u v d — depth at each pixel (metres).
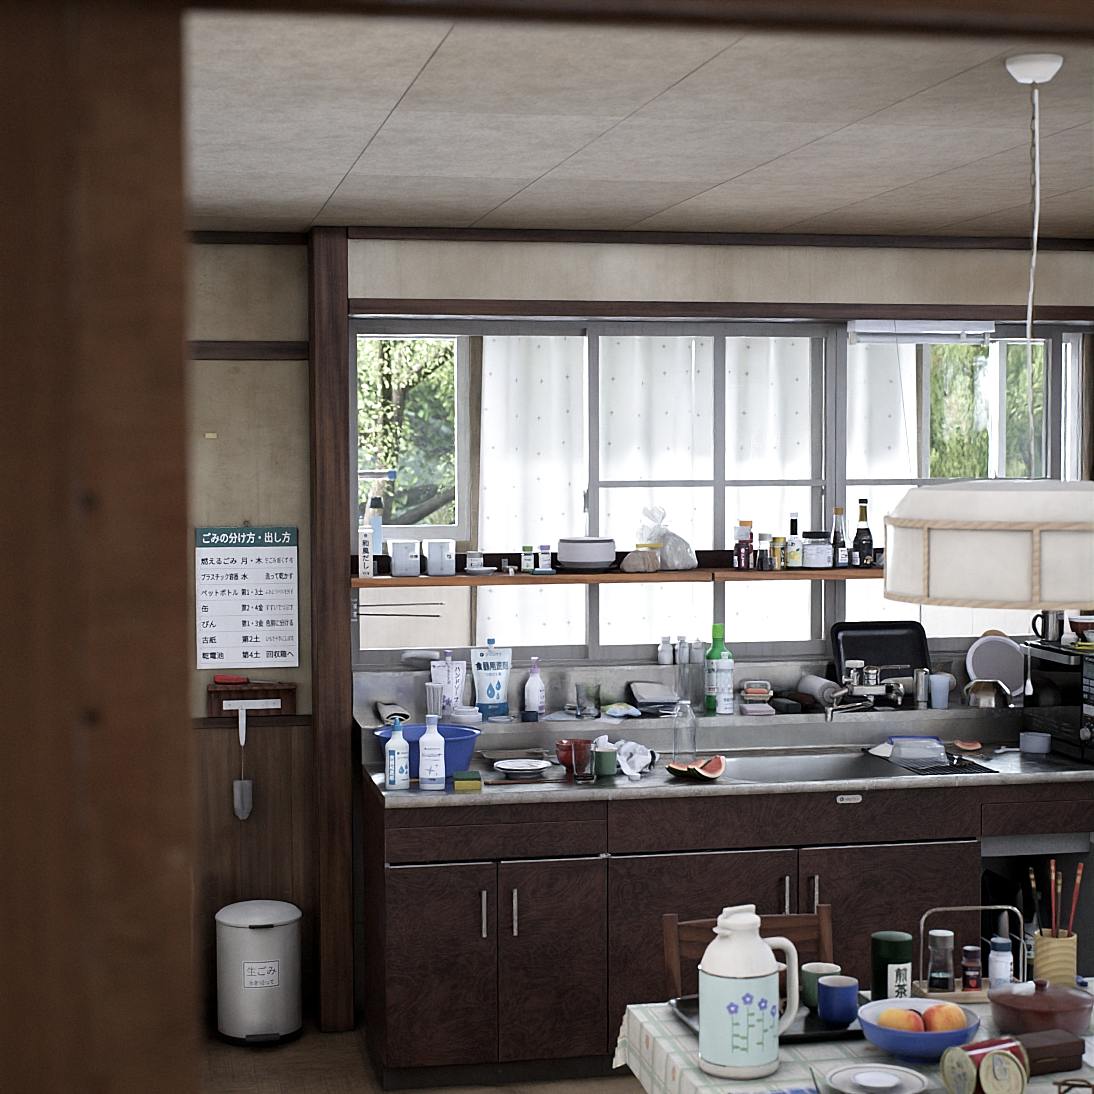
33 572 0.936
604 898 5.646
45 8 0.925
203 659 6.256
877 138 4.364
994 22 1.008
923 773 5.814
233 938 6.027
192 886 0.957
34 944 0.944
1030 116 4.079
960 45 3.350
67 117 0.929
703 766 5.796
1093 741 5.991
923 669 6.472
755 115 4.054
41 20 0.925
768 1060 3.384
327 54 3.407
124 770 0.948
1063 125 4.196
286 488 6.291
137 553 0.945
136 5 0.933
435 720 5.595
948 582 3.345
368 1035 6.005
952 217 5.889
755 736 6.300
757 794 5.720
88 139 0.931
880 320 6.461
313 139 4.349
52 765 0.942
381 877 5.598
